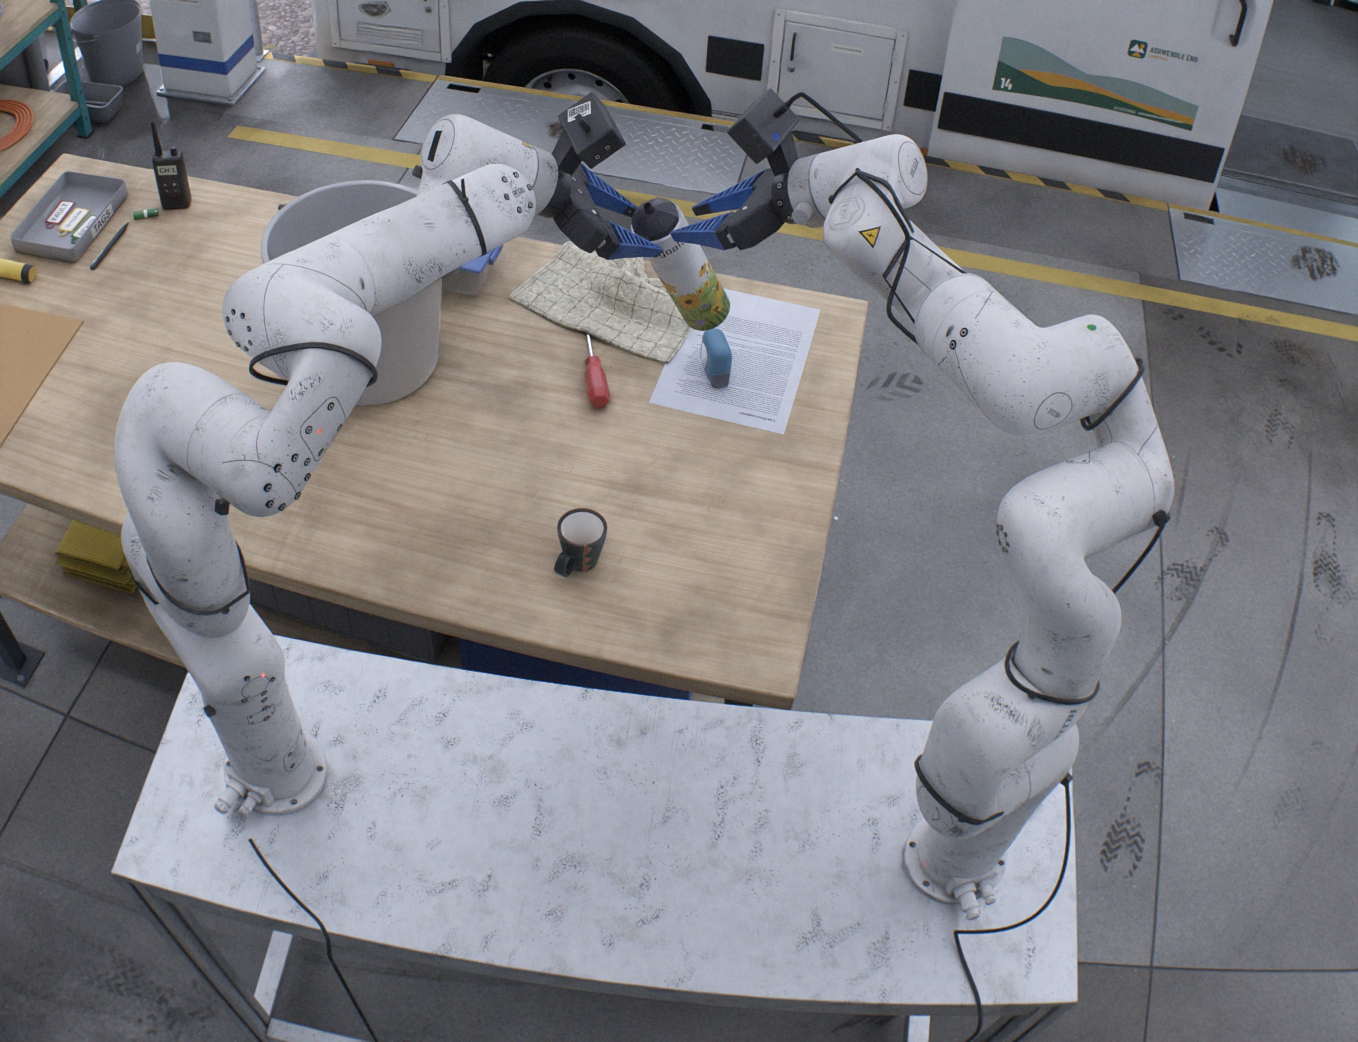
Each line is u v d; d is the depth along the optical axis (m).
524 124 3.977
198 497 1.052
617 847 1.305
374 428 1.874
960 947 1.177
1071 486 0.959
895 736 1.416
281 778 1.298
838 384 1.959
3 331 2.009
